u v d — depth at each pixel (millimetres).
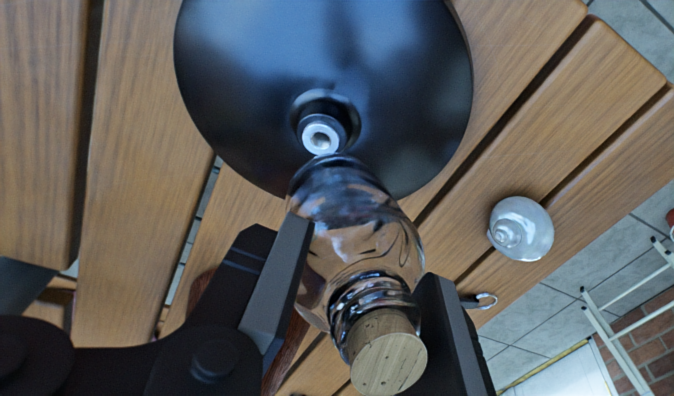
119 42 192
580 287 1595
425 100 195
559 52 218
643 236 1415
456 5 190
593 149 252
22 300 292
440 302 86
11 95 207
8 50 192
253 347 50
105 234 278
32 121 217
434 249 308
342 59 174
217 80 183
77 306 331
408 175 230
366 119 192
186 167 244
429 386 75
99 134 225
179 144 232
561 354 1987
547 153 252
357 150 204
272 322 56
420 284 99
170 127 225
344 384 476
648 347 1618
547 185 270
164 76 205
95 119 219
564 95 225
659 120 240
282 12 164
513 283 344
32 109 213
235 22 168
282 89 180
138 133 226
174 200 261
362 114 190
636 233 1402
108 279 310
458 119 213
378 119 193
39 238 277
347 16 166
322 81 178
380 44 174
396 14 171
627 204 287
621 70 217
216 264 306
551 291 1613
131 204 261
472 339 89
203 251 295
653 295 1675
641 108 242
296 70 175
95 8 188
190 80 189
